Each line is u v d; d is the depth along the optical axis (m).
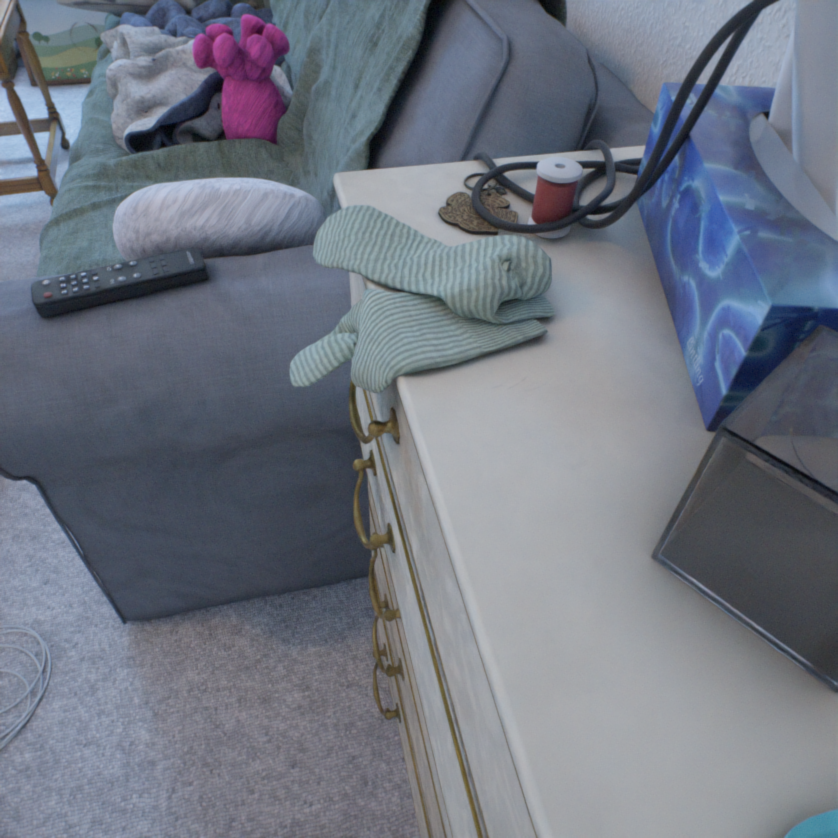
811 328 0.263
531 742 0.213
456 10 0.764
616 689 0.225
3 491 1.269
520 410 0.318
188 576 1.025
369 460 0.543
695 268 0.339
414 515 0.389
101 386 0.691
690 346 0.338
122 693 1.009
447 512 0.276
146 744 0.959
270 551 1.026
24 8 2.550
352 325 0.423
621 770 0.208
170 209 0.781
